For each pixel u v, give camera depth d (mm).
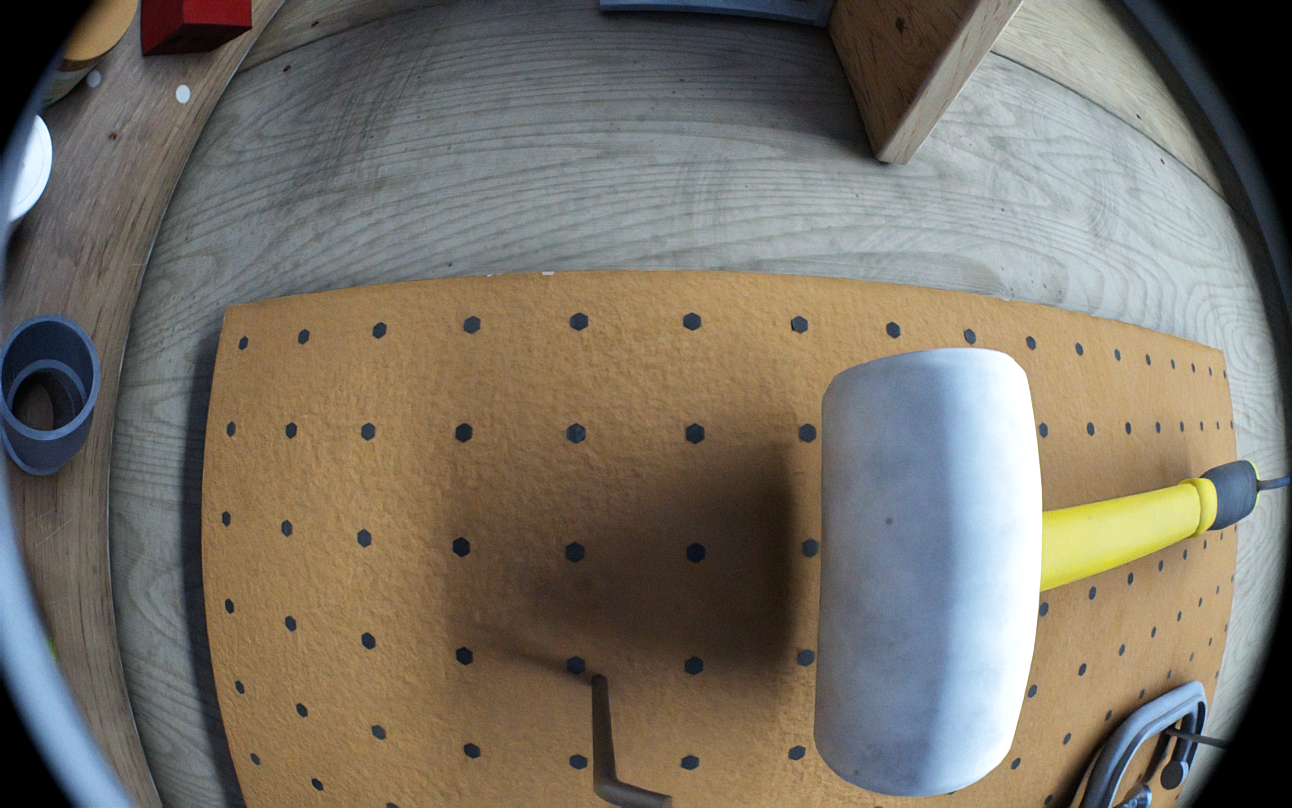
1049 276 190
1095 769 111
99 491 163
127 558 170
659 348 157
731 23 219
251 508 150
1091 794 104
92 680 123
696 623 143
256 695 136
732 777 133
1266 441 167
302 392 157
